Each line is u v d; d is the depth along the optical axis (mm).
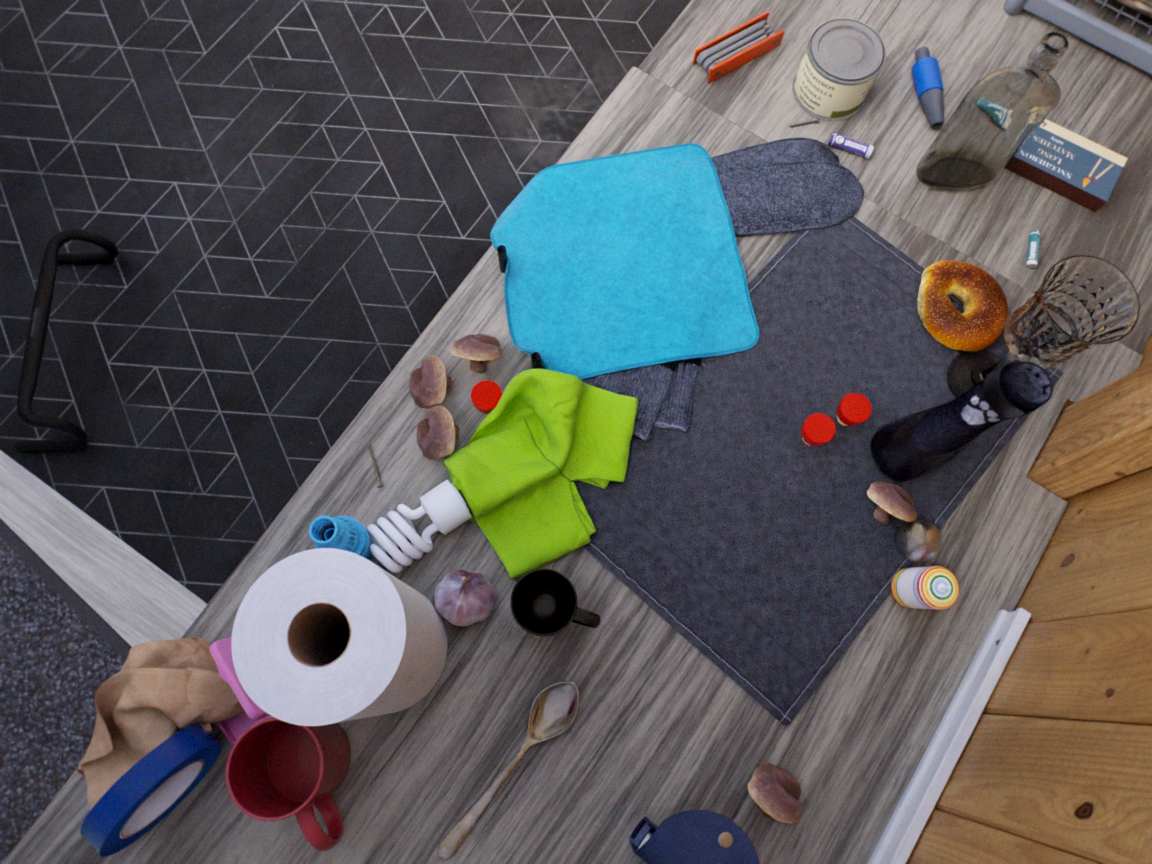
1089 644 684
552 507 853
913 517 828
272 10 2140
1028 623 812
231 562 1745
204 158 2015
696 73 1033
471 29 2134
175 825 776
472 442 867
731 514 863
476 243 1963
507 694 814
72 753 1625
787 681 818
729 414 894
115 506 1774
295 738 796
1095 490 843
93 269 1928
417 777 791
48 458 1801
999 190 994
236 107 2057
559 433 834
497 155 2031
